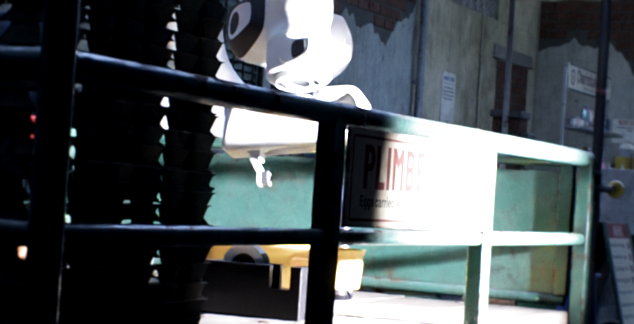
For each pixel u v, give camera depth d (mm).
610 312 8181
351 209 1450
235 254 1775
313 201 1425
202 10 1437
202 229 1214
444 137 1672
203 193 1399
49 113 1024
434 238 1664
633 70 14113
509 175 2283
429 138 1642
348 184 1442
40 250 1021
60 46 1025
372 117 1491
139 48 1284
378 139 1500
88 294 1228
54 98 1024
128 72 1097
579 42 14347
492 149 1812
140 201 1303
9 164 1161
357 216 1463
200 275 1410
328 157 1421
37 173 1024
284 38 2019
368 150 1479
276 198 2449
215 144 2495
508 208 2281
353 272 1918
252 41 2088
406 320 1852
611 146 14164
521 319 2020
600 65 6831
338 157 1424
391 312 1975
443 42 12336
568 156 2098
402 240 1584
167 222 1354
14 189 1161
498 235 1860
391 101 11432
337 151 1421
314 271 1421
